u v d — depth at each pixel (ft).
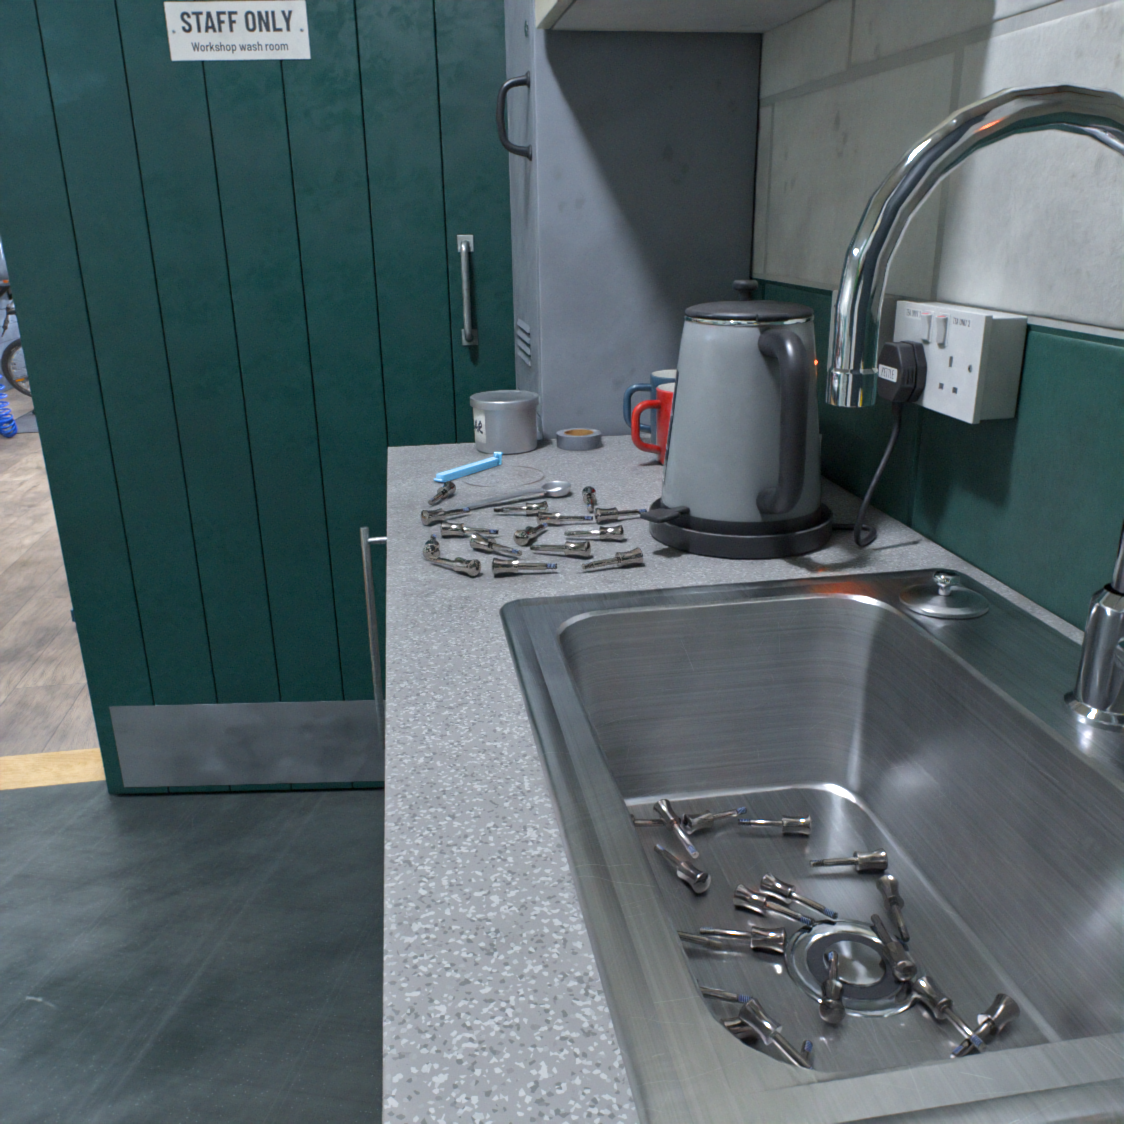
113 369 6.232
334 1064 4.953
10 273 6.028
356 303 6.134
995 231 2.718
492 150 5.862
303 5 5.583
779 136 4.163
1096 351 2.360
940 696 2.380
